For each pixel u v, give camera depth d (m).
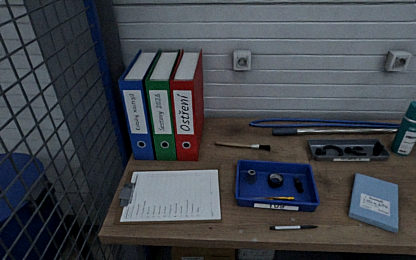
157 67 1.018
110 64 1.190
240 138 1.185
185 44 1.150
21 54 1.212
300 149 1.120
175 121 0.981
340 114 1.291
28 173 1.192
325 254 1.497
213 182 0.980
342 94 1.235
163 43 1.152
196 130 1.008
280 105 1.281
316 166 1.041
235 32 1.113
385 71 1.170
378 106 1.258
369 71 1.173
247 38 1.126
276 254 1.503
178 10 1.079
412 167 1.026
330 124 1.236
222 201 0.918
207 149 1.131
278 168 1.003
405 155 1.067
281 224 0.843
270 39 1.124
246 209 0.890
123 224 0.850
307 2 1.041
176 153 1.067
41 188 1.113
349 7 1.042
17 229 1.065
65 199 1.709
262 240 0.802
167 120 0.980
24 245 1.110
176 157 1.071
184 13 1.084
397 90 1.212
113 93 1.015
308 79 1.206
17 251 1.097
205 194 0.937
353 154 1.088
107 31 1.114
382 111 1.274
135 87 0.916
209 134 1.211
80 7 0.887
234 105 1.293
